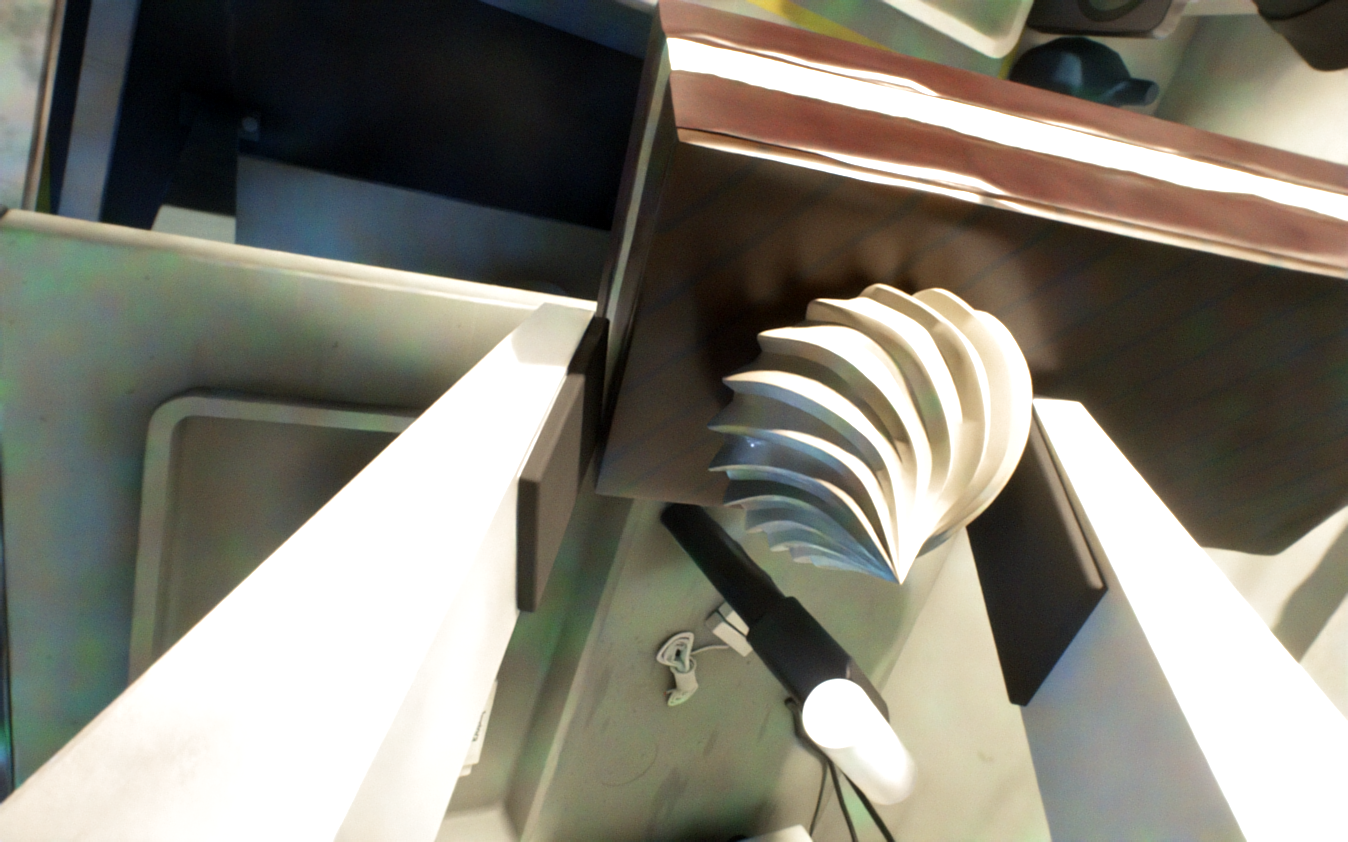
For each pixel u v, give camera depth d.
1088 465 0.081
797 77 0.088
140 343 0.359
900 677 0.837
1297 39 0.348
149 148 0.960
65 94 0.901
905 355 0.071
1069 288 0.084
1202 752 0.053
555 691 0.560
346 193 0.953
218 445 0.392
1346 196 0.109
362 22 1.004
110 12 0.785
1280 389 0.098
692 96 0.076
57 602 0.394
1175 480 0.111
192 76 0.947
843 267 0.080
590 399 0.090
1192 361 0.093
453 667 0.058
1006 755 0.721
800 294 0.082
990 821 0.731
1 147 0.451
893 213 0.075
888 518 0.071
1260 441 0.106
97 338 0.350
